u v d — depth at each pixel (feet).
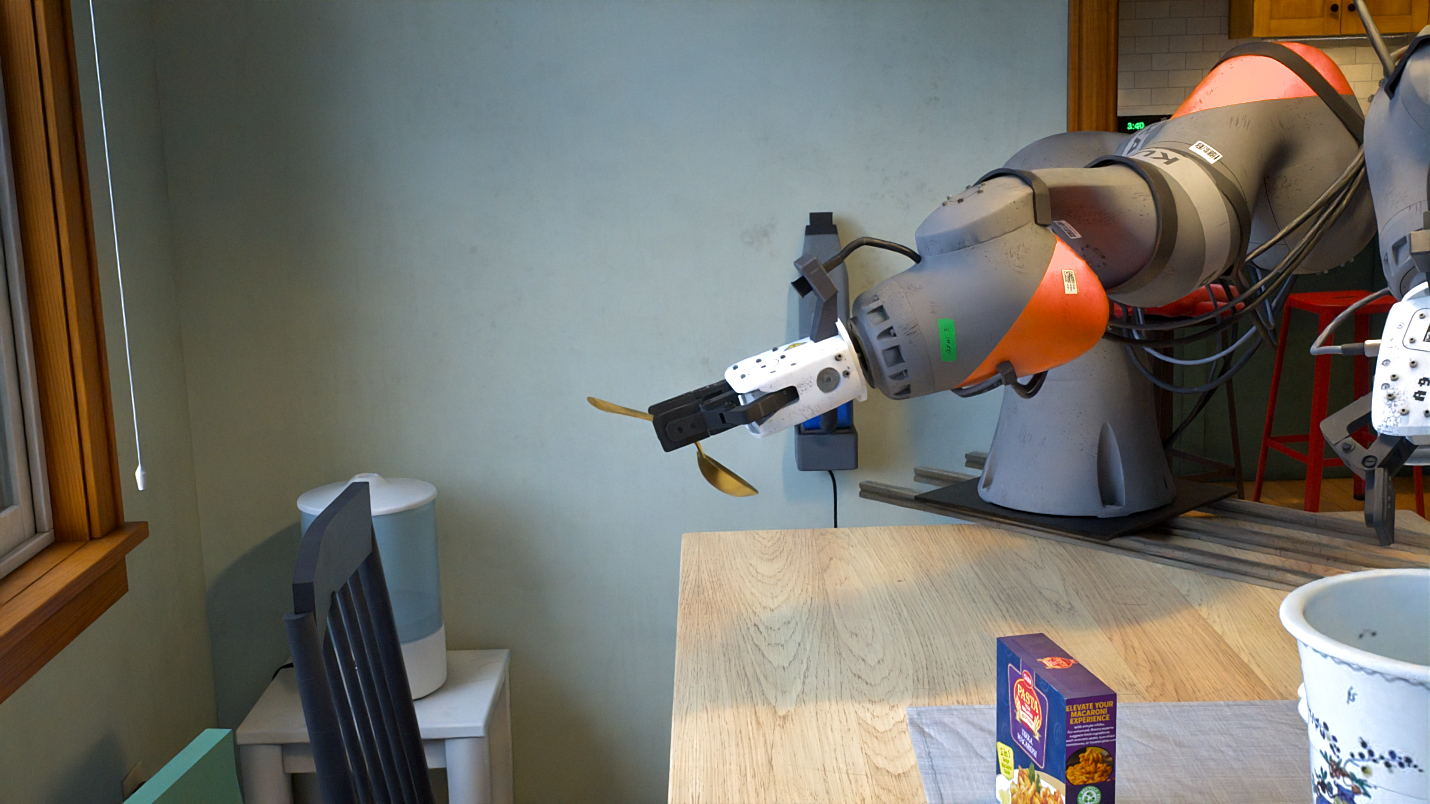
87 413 6.686
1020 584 5.802
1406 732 2.800
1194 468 16.855
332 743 4.718
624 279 7.993
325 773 4.729
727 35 7.773
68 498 6.735
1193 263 4.637
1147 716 4.580
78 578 6.270
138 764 7.214
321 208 7.917
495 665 7.987
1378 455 3.377
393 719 5.822
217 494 8.187
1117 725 4.524
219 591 8.285
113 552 6.640
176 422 7.913
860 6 7.751
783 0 7.743
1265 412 16.770
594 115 7.840
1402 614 3.258
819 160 7.889
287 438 8.135
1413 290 3.483
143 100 7.593
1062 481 6.339
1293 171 4.950
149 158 7.650
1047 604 5.576
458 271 7.980
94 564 6.438
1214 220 4.645
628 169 7.891
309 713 4.695
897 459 8.177
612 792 8.509
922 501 6.695
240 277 7.978
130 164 7.395
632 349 8.060
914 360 4.359
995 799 4.089
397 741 5.834
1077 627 5.337
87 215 6.701
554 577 8.283
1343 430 3.471
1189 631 5.266
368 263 7.970
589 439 8.146
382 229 7.938
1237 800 4.041
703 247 7.966
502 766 8.164
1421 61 3.513
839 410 7.847
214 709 8.360
